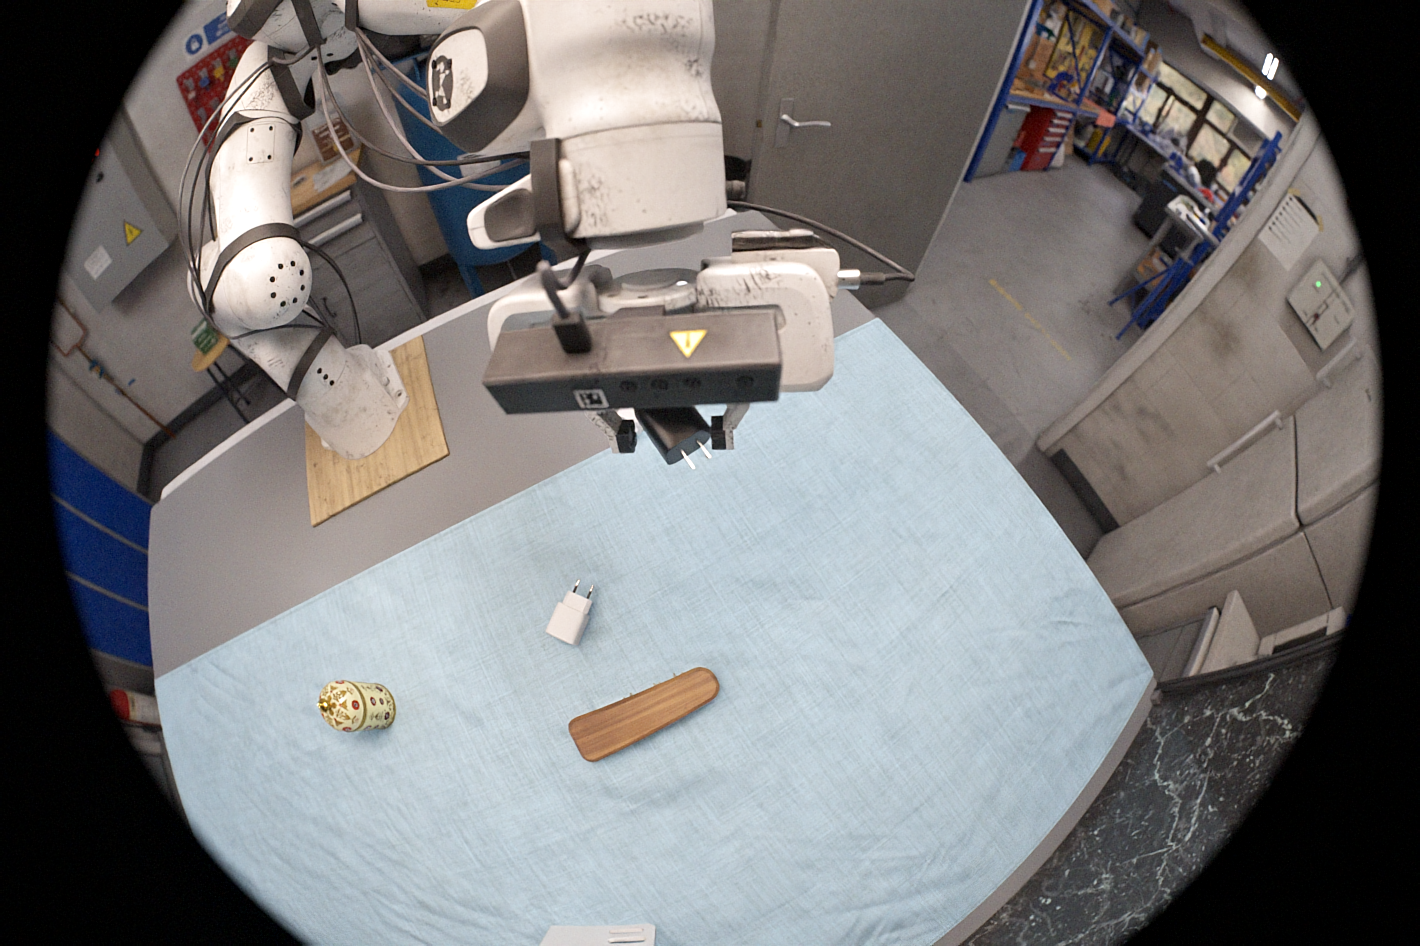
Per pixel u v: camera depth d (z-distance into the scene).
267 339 0.380
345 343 1.612
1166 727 0.334
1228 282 0.734
